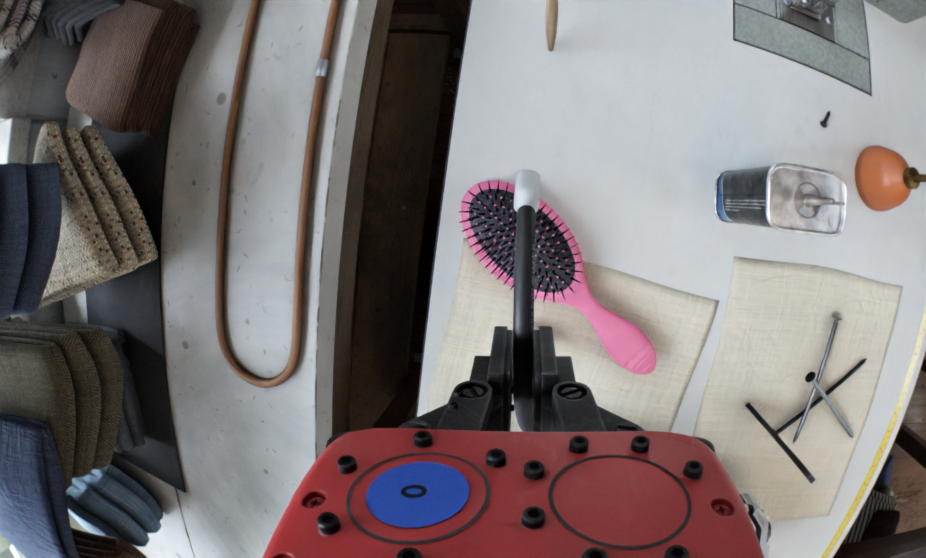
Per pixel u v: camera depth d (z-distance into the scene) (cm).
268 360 36.6
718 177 35.1
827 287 35.2
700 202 36.2
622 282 38.6
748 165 34.8
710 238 36.6
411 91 89.8
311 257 34.1
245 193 34.1
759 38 32.1
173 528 44.8
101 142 28.8
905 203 31.7
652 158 36.3
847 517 38.5
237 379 37.6
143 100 30.3
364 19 31.7
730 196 32.4
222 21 31.7
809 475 25.6
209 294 36.5
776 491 39.5
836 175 24.2
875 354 35.0
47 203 22.5
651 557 6.2
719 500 7.5
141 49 27.0
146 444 41.8
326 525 7.2
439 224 40.2
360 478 8.8
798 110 32.8
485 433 10.5
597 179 37.4
